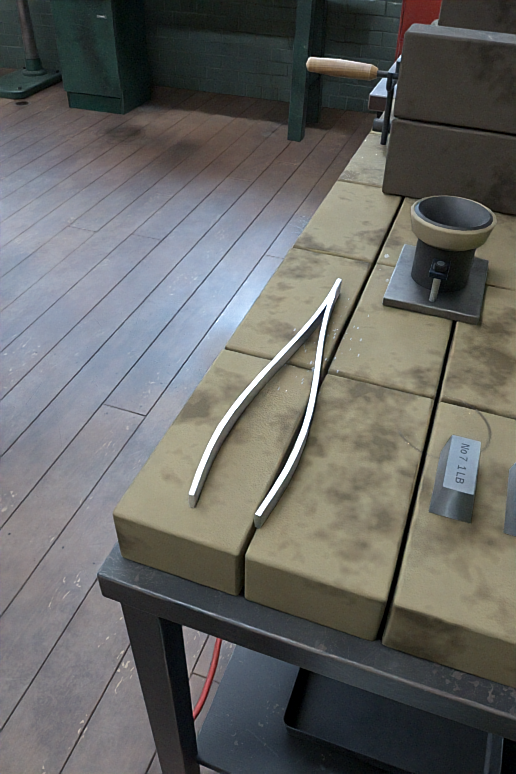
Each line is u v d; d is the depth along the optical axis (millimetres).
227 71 3911
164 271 2339
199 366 1925
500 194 918
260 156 3211
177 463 552
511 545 494
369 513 514
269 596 505
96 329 2058
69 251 2442
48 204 2751
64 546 1429
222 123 3580
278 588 493
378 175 1037
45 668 1215
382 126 1137
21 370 1894
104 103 3661
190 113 3710
